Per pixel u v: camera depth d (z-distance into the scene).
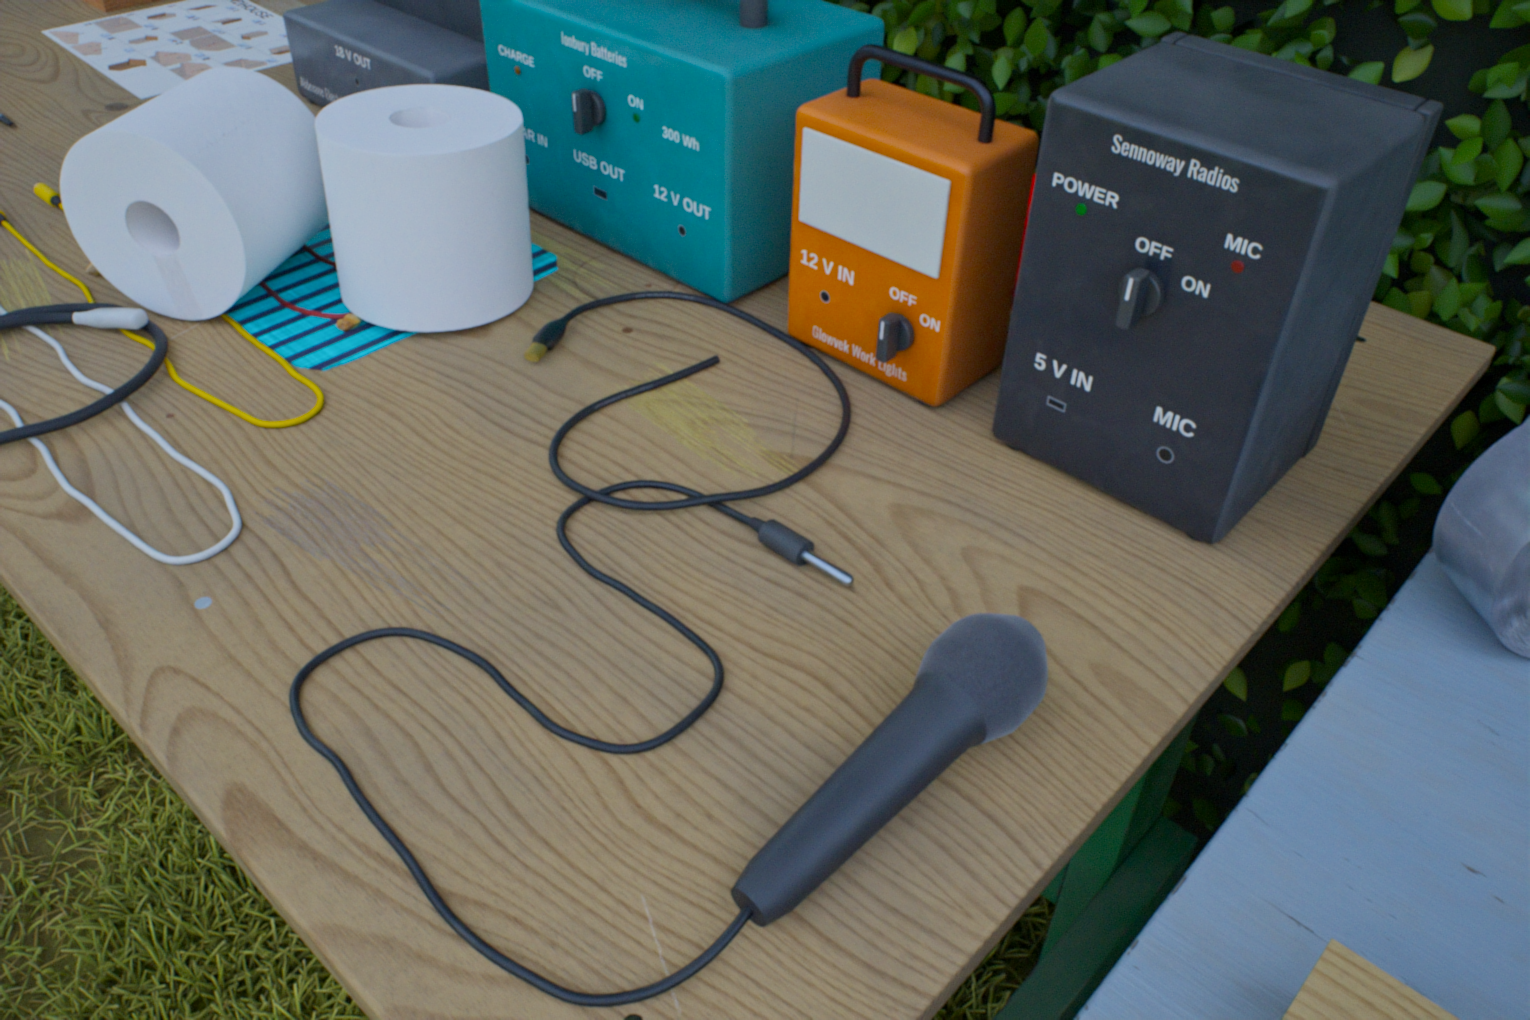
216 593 0.578
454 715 0.523
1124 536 0.627
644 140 0.772
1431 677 0.553
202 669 0.540
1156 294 0.564
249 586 0.583
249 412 0.695
